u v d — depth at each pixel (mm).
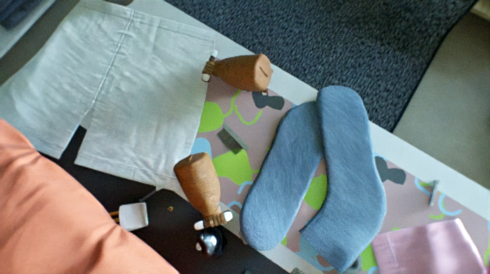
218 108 466
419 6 1280
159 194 434
